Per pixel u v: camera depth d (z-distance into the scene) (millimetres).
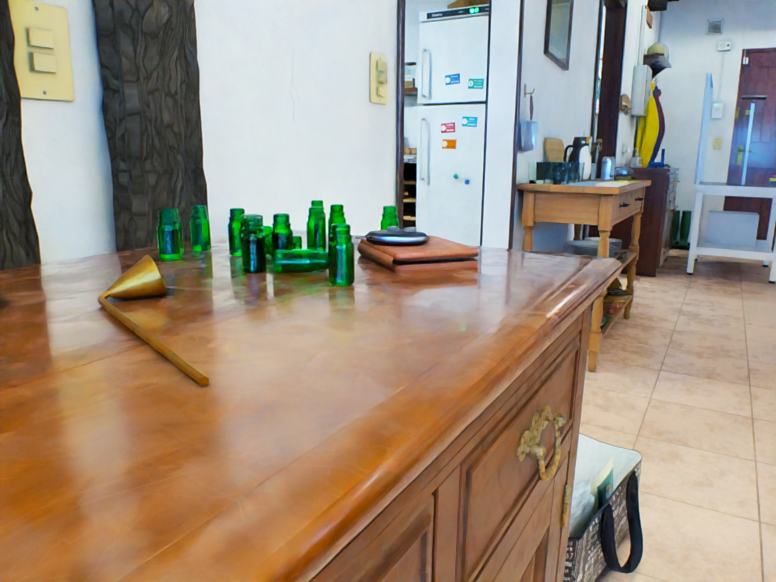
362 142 1423
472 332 354
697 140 5979
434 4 3775
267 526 166
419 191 3381
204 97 985
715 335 3002
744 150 5725
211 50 984
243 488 185
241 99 1060
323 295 445
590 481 1463
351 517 183
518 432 436
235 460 202
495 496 406
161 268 547
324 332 352
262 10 1074
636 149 5239
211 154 1016
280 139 1166
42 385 265
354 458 205
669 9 5854
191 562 150
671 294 3919
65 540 157
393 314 393
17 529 161
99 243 851
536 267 566
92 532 161
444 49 3124
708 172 5988
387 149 1529
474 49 3040
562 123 3013
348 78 1338
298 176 1230
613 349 2774
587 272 544
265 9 1080
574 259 613
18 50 708
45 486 183
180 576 145
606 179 2856
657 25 5791
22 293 443
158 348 307
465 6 3134
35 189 758
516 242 2581
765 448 1809
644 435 1905
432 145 3279
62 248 802
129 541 158
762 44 5503
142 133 802
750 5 5484
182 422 231
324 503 180
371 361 303
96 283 480
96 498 178
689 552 1324
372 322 374
